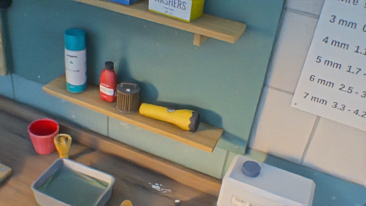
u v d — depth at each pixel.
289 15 0.946
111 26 1.143
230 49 1.028
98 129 1.406
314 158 1.108
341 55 0.937
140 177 1.327
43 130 1.394
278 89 1.051
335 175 1.107
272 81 1.047
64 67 1.298
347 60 0.937
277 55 1.007
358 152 1.044
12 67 1.404
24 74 1.395
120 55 1.180
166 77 1.152
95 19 1.154
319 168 1.117
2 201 1.155
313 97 1.018
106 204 1.205
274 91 1.059
